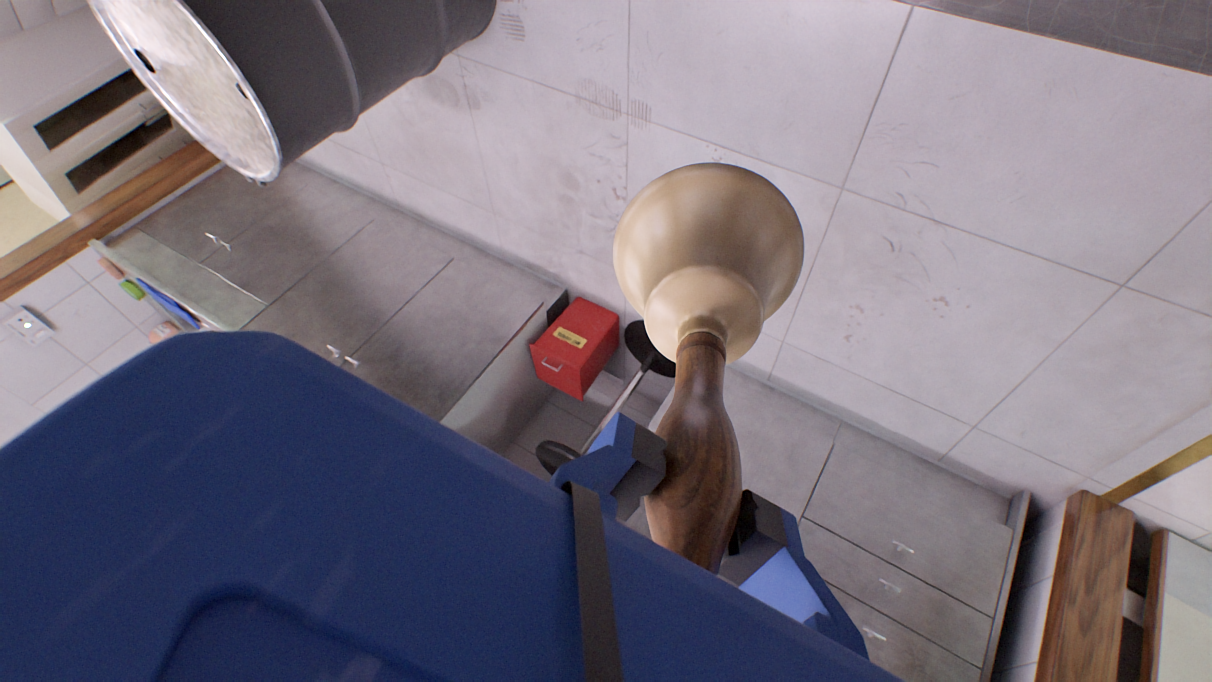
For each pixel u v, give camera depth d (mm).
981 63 1050
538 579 81
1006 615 1717
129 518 59
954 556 1647
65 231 2356
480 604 73
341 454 78
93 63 2459
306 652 61
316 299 2223
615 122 1598
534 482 95
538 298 2298
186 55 1136
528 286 2334
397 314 2176
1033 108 1056
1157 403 1333
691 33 1301
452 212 2394
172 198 2610
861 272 1515
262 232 2437
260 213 2504
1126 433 1433
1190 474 1418
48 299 2370
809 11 1141
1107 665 1382
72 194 2846
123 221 2476
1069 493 1674
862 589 1600
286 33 1102
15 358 2360
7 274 2224
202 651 56
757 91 1315
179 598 56
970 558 1643
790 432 1876
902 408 1794
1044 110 1049
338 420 82
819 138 1316
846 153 1307
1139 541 1661
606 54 1459
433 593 71
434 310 2184
